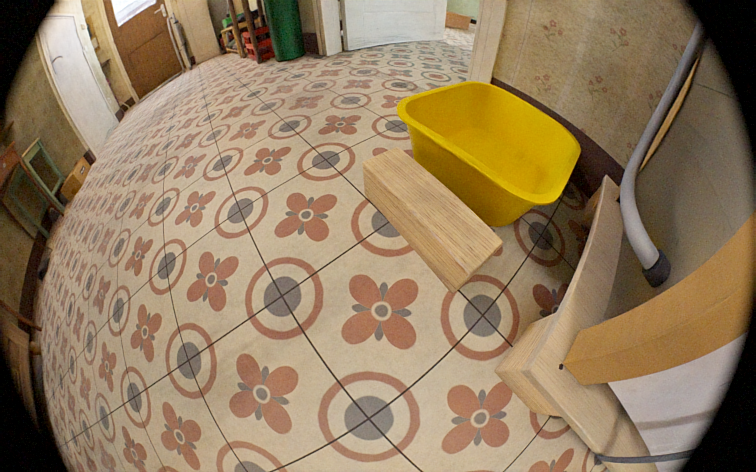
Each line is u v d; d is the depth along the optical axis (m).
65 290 0.243
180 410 0.185
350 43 0.920
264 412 0.208
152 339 0.240
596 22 0.142
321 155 0.457
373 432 0.200
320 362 0.249
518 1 0.245
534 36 0.282
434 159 0.341
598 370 0.106
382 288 0.302
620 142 0.251
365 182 0.360
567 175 0.255
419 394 0.225
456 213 0.276
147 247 0.343
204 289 0.299
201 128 0.603
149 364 0.214
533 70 0.343
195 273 0.314
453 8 2.681
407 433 0.197
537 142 0.406
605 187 0.284
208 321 0.271
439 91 0.381
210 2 1.362
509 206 0.273
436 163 0.344
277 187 0.411
